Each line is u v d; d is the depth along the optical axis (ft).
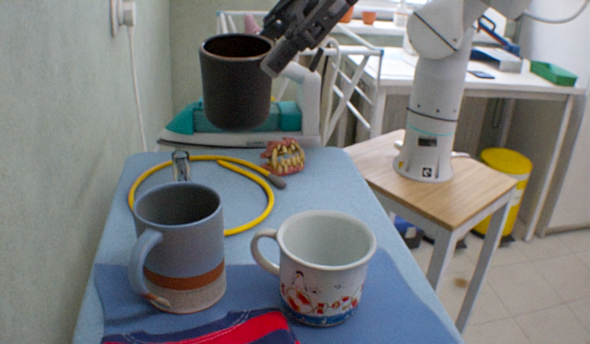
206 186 1.400
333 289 1.222
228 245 1.663
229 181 2.100
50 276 1.409
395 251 1.675
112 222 1.742
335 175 2.206
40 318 1.266
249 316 1.304
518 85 5.193
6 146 1.114
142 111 3.717
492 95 5.337
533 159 6.917
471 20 2.787
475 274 4.050
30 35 1.266
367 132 7.054
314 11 1.376
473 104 7.153
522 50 7.012
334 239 1.451
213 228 1.262
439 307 1.405
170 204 1.433
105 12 2.307
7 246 1.085
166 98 5.777
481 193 3.374
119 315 1.295
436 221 3.054
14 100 1.167
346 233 1.421
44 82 1.421
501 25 7.053
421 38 2.927
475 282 4.069
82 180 1.893
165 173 2.136
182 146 2.527
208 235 1.251
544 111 6.575
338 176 2.198
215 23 6.231
